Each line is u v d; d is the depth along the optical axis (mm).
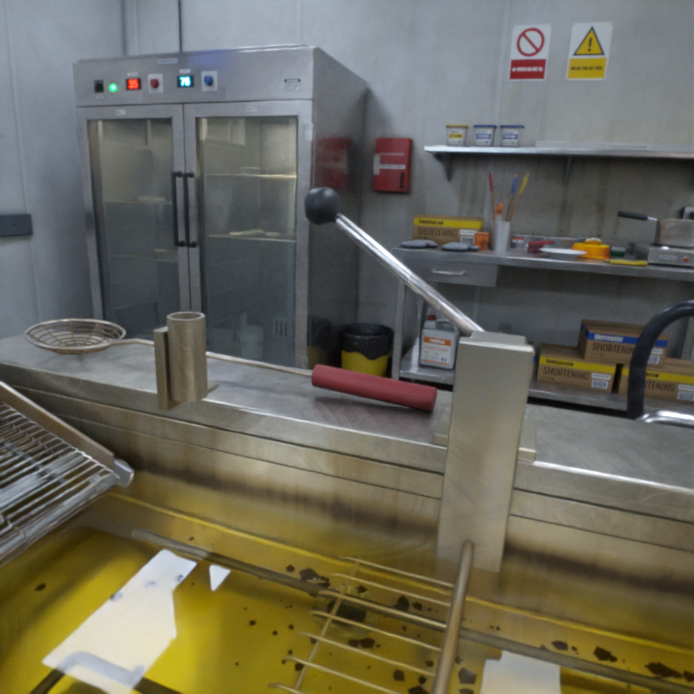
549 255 2470
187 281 2817
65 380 608
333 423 505
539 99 2769
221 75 2457
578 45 2643
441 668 335
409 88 2974
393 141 3000
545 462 445
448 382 2705
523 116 2816
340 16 2997
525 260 2394
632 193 2736
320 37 3065
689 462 453
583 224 2854
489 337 465
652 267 2266
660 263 2327
